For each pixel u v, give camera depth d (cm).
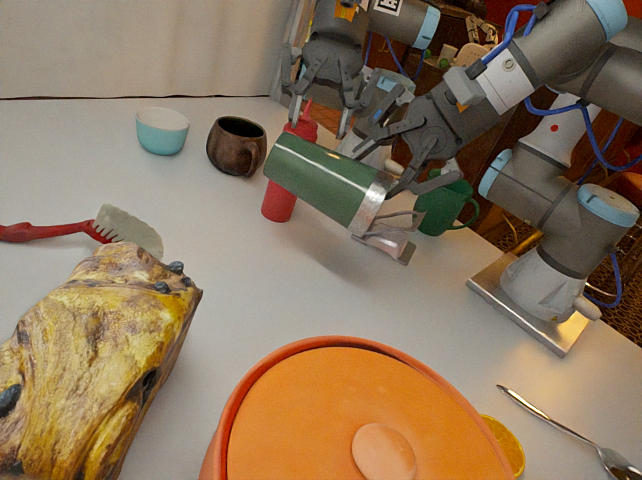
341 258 71.3
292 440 29.6
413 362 39.2
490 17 585.3
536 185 69.2
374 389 35.3
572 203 66.9
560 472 51.2
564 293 70.8
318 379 34.5
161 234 62.5
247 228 69.9
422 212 83.6
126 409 29.4
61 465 26.3
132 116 87.5
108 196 65.6
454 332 65.3
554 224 68.5
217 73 106.3
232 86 110.9
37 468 25.9
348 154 91.1
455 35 480.5
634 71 46.9
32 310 31.5
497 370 61.7
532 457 51.7
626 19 41.9
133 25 86.2
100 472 27.7
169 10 89.0
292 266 65.9
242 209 73.7
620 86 47.7
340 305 62.3
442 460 31.9
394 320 63.3
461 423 35.4
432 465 31.3
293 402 32.1
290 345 36.3
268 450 28.6
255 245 67.1
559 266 69.7
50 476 26.3
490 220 236.5
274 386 32.8
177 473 38.5
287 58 57.7
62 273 51.8
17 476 26.0
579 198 66.7
